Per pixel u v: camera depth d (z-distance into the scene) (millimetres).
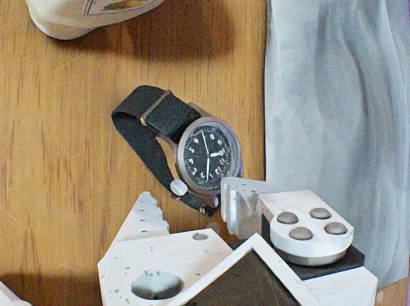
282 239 124
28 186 239
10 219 233
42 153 244
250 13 328
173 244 128
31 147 240
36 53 242
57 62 249
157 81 285
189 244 128
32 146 241
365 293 114
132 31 275
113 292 113
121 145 271
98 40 263
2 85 232
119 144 270
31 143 240
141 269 116
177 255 123
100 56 264
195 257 122
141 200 184
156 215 167
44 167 244
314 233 125
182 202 293
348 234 123
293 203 144
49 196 245
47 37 246
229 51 316
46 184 245
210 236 133
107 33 266
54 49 248
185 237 132
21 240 236
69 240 251
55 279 246
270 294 80
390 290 425
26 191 238
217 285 90
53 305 244
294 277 79
